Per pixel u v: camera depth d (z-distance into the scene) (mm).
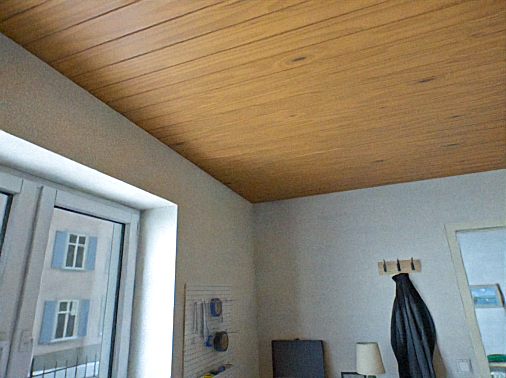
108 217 1672
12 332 1170
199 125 1651
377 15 1039
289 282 2777
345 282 2627
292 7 995
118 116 1505
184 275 1825
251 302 2715
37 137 1104
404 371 2231
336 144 1936
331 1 981
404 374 2226
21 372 1158
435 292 2398
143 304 1744
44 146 1123
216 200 2369
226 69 1255
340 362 2469
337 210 2823
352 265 2648
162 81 1305
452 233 2462
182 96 1408
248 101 1466
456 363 2226
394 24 1077
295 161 2157
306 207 2925
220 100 1449
